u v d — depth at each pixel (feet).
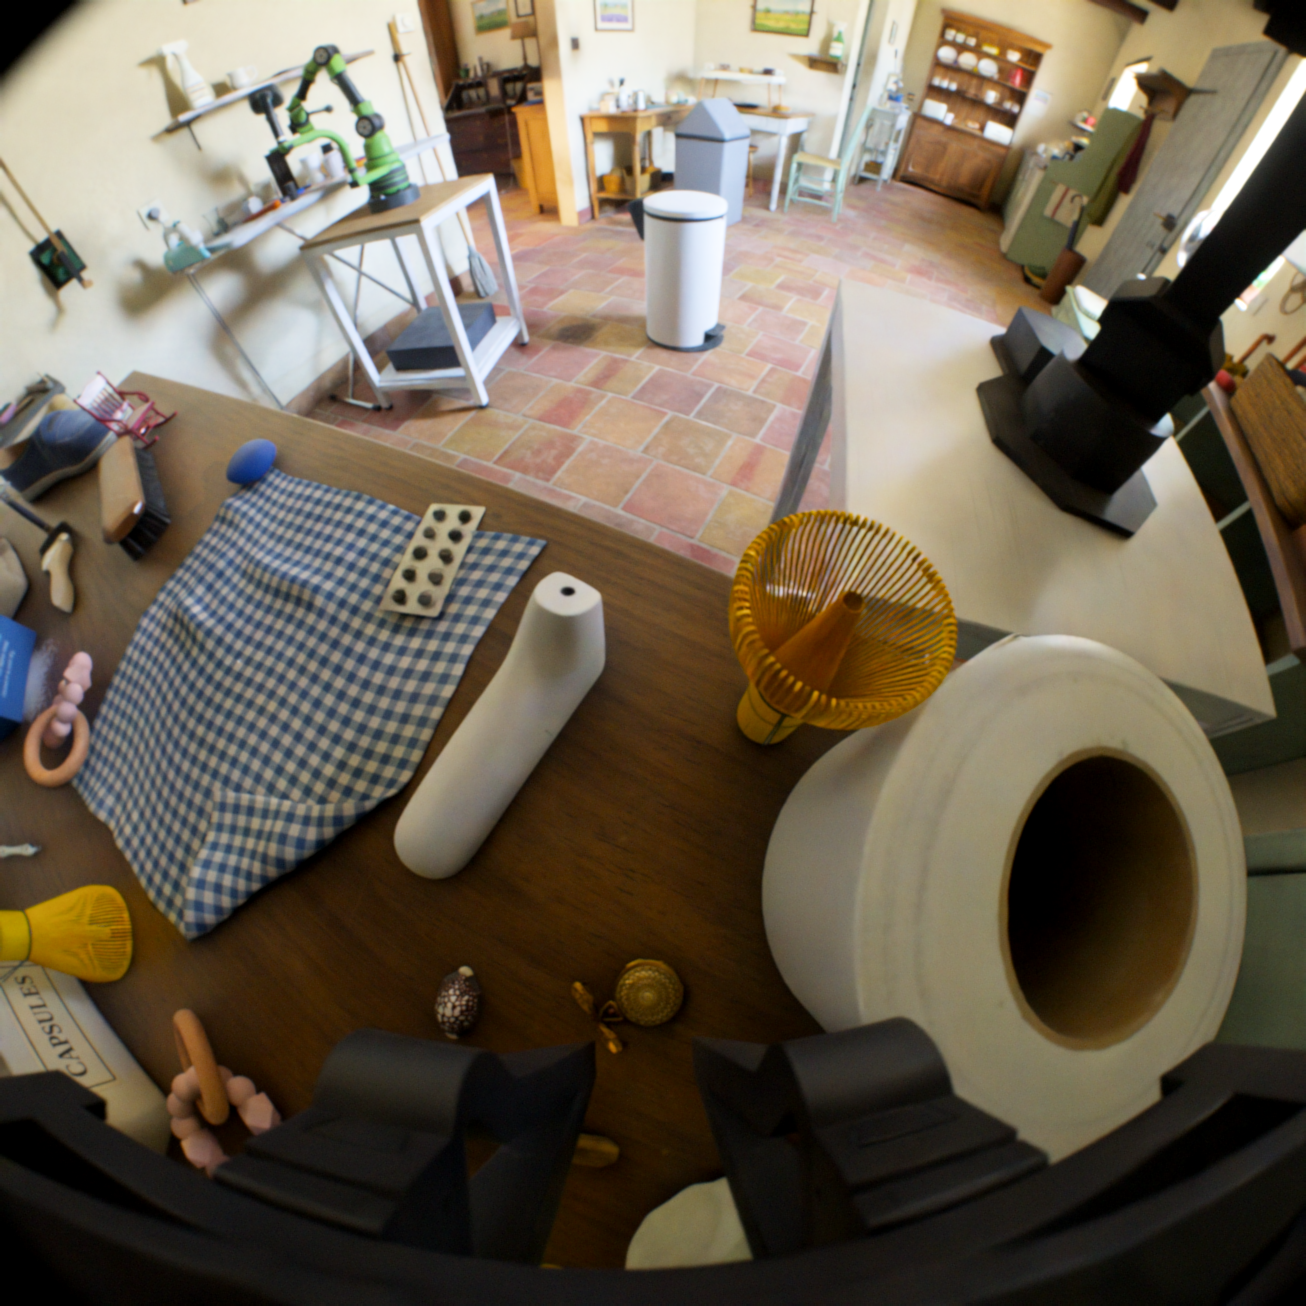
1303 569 1.368
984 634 0.881
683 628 0.744
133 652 0.693
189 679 0.681
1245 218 0.275
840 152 9.869
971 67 7.203
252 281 3.490
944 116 9.301
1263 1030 0.218
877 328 1.291
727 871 0.605
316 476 0.883
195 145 1.862
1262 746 1.755
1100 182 5.469
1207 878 0.270
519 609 0.752
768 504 4.585
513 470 4.727
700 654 0.727
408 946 0.544
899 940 0.272
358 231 2.901
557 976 0.543
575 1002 0.530
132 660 0.688
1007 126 8.513
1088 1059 0.220
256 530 0.820
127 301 2.316
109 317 2.232
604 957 0.556
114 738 0.621
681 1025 0.521
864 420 1.079
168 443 0.989
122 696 0.657
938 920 0.276
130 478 0.761
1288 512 1.492
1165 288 0.560
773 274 6.858
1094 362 0.856
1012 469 1.047
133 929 0.485
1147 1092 0.199
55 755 0.590
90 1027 0.352
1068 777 0.398
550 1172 0.176
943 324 1.354
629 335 5.815
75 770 0.549
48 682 0.658
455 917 0.566
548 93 5.177
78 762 0.556
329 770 0.634
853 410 1.094
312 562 0.783
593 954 0.557
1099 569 0.932
